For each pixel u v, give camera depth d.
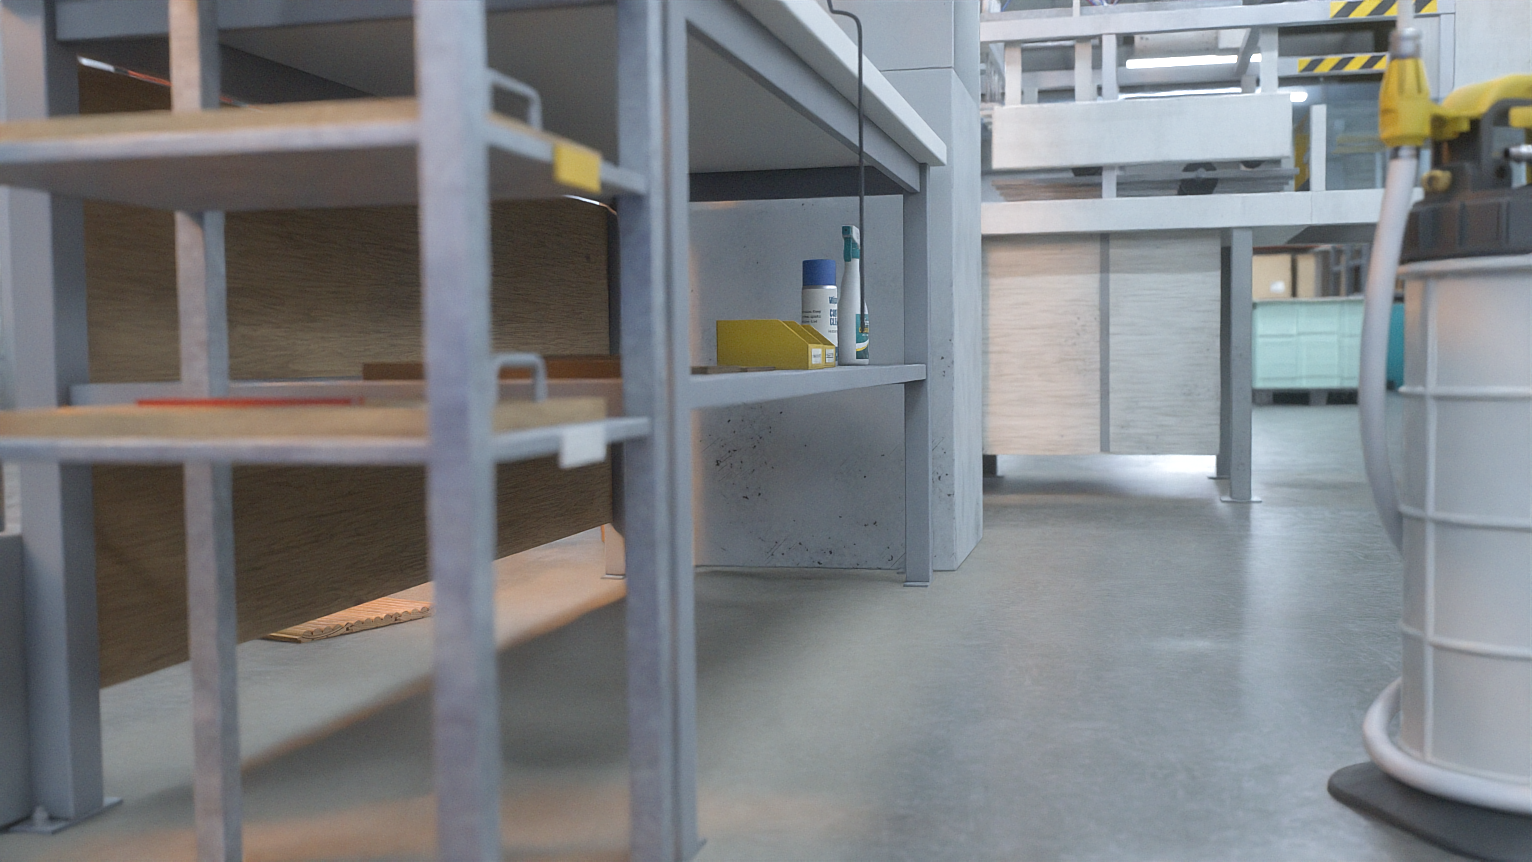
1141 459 6.550
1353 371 12.601
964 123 3.415
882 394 3.265
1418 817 1.458
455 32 0.894
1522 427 1.405
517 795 1.623
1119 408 4.807
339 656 2.398
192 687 1.371
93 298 1.608
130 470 1.667
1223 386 5.506
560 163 1.047
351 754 1.800
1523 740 1.417
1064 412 4.848
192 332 1.352
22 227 1.510
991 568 3.290
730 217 3.324
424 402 1.174
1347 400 13.239
